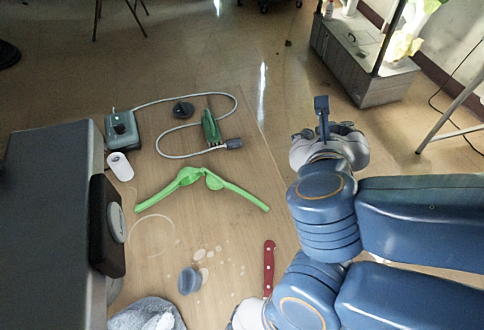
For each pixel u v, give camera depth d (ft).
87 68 7.850
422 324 0.669
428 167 5.830
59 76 7.645
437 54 7.172
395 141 6.236
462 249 0.669
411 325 0.677
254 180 2.523
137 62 7.984
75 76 7.649
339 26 7.246
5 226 0.530
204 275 2.057
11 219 0.538
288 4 9.854
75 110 6.888
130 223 2.295
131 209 2.368
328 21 7.391
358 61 6.381
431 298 0.713
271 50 8.254
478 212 0.623
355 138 1.231
